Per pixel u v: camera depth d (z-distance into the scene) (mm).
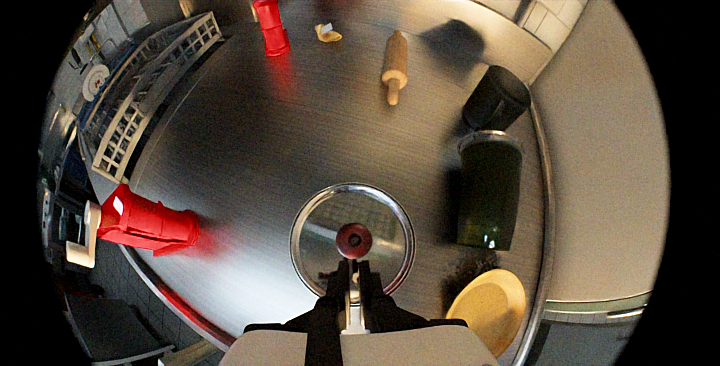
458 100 314
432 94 314
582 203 177
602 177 133
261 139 270
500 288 202
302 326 77
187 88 316
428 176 259
